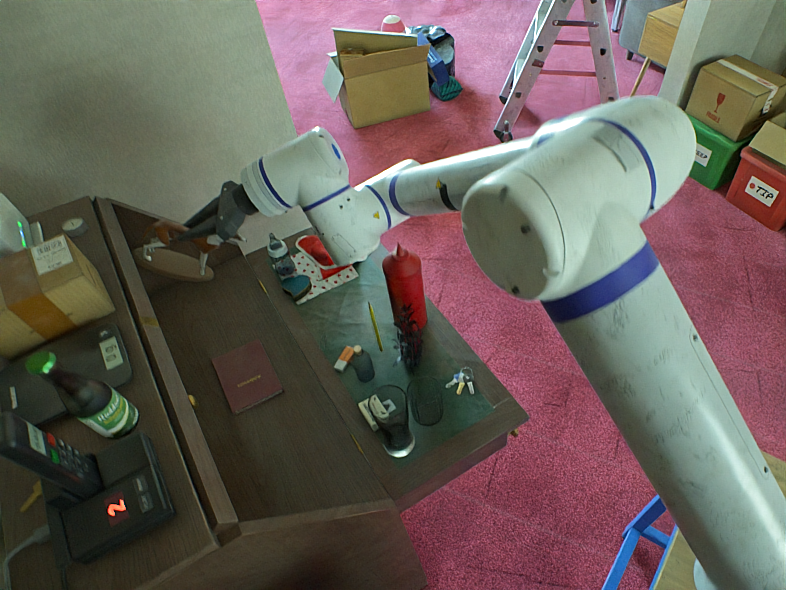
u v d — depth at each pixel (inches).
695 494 19.26
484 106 121.64
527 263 16.88
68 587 22.39
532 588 58.82
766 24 97.42
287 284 47.02
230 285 48.29
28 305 28.36
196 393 41.21
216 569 25.44
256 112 54.88
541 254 16.03
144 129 49.72
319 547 31.40
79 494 23.32
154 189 54.30
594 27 91.43
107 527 22.73
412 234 94.95
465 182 28.11
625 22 127.44
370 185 36.26
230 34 48.29
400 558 44.16
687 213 97.50
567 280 17.10
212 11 46.17
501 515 63.94
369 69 106.75
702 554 21.06
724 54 96.80
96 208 38.51
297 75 132.72
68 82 43.71
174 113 50.28
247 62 50.88
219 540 24.34
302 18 154.52
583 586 58.85
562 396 73.99
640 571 59.70
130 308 32.57
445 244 93.20
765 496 19.29
